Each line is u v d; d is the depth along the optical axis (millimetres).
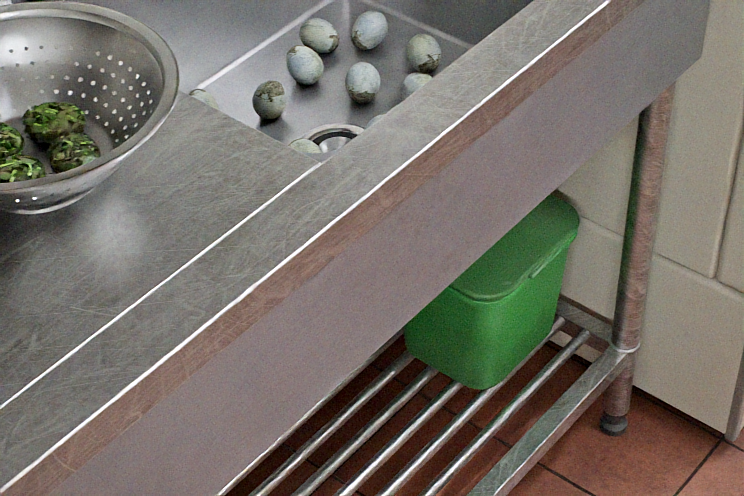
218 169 1258
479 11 1791
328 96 1765
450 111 1311
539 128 1443
